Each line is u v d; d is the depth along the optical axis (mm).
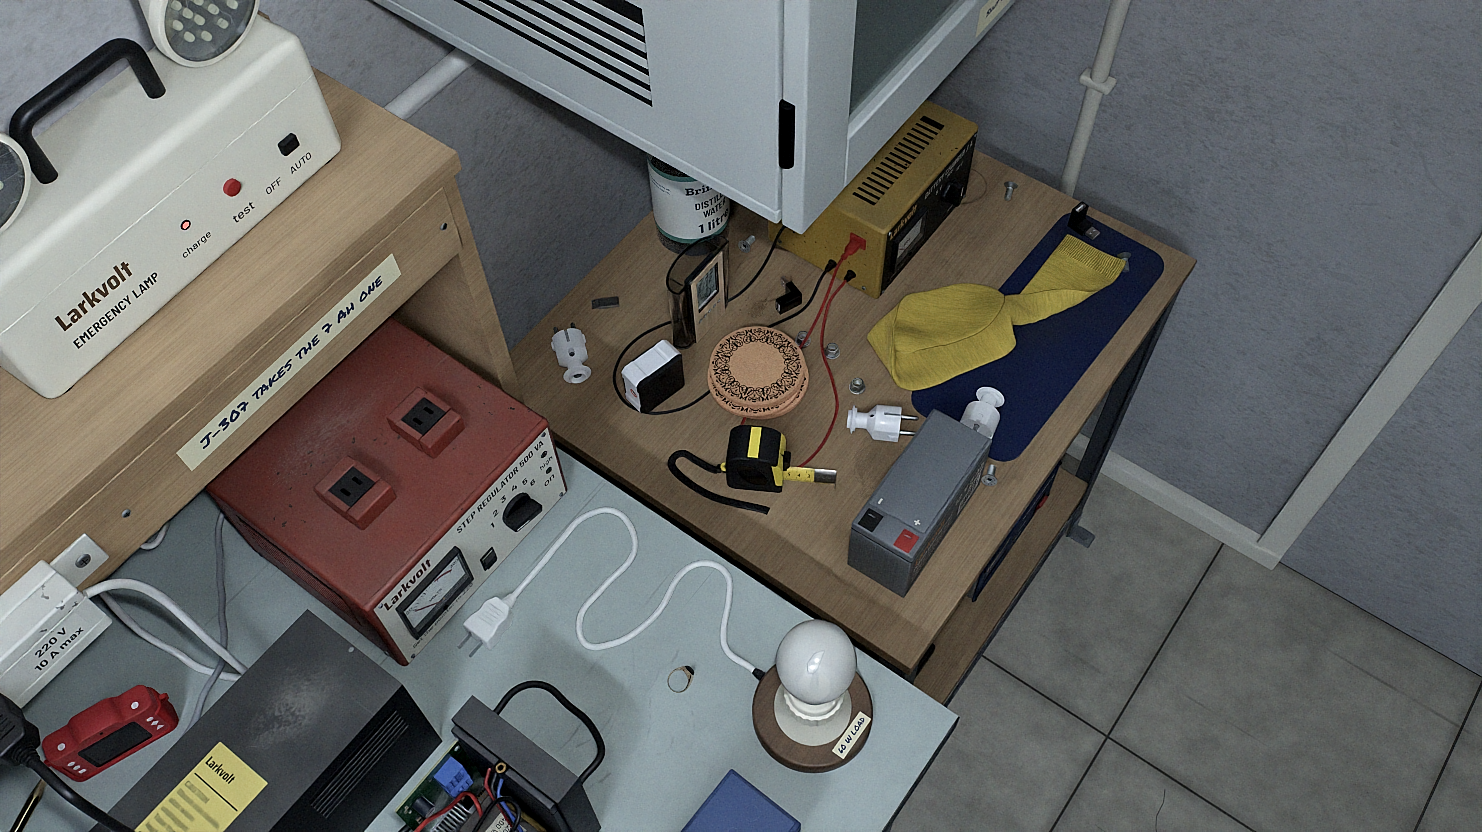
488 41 900
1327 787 1776
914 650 1198
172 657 1080
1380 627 1900
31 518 723
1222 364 1725
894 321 1363
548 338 1397
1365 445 1640
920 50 854
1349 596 1915
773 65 725
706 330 1388
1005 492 1286
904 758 1023
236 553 1131
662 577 1111
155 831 871
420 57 1118
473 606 1100
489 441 1039
